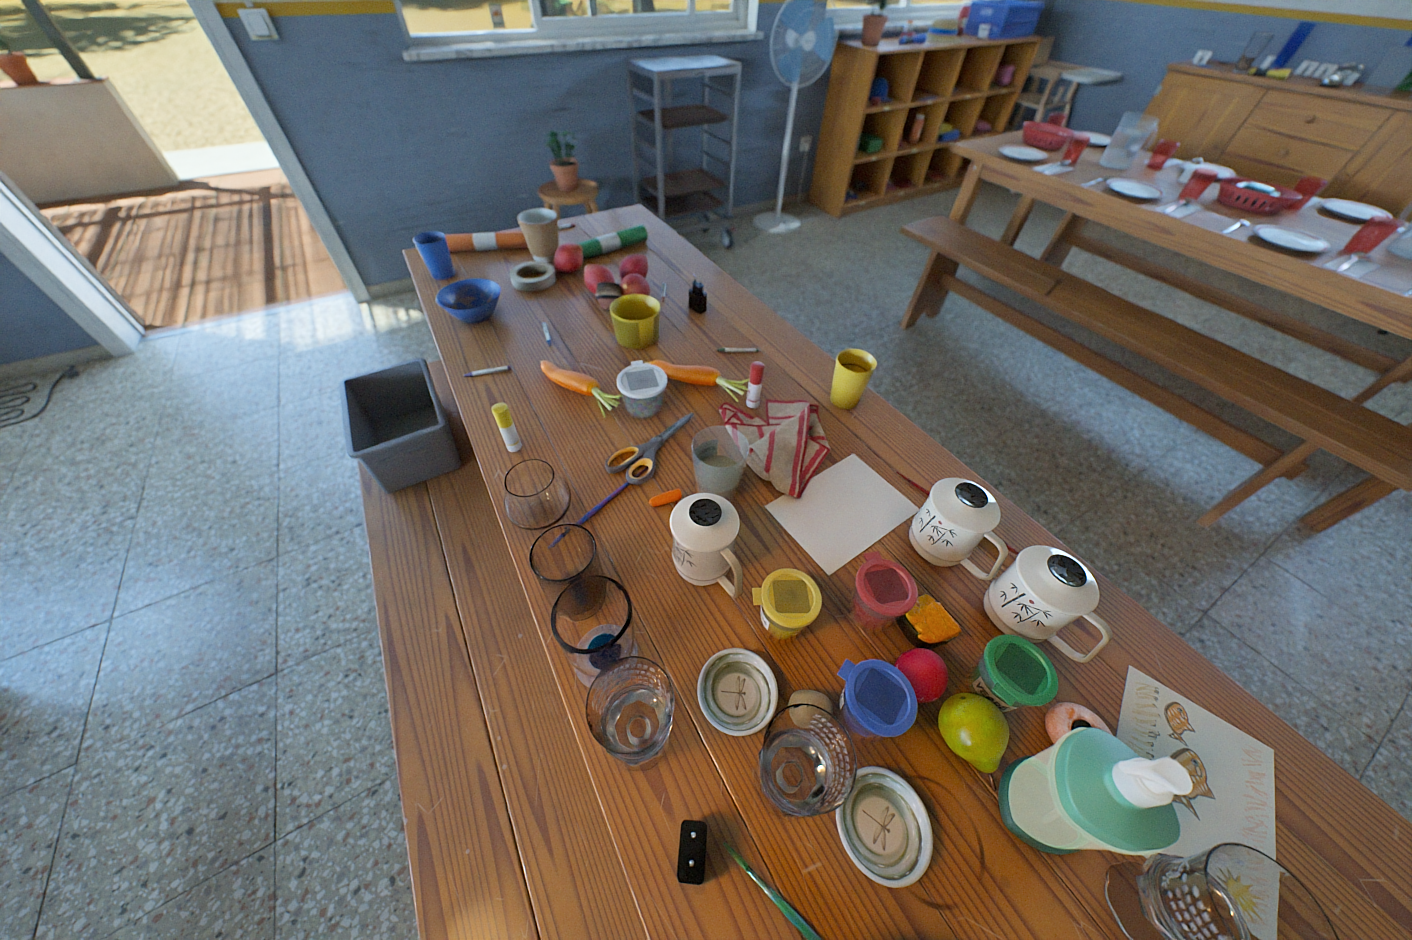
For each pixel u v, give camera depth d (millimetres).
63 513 1590
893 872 465
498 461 826
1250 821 509
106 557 1486
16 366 2010
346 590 1433
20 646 1301
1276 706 1278
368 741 1171
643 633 630
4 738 1156
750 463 826
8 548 1498
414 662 873
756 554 715
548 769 767
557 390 957
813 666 607
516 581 985
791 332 1117
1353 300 1427
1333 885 477
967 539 641
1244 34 2930
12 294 1881
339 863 1018
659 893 461
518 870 684
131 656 1290
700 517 607
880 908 457
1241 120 2776
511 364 1012
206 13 1688
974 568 680
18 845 1025
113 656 1289
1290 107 2613
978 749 502
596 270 1153
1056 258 2797
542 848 701
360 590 1434
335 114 2024
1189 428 2013
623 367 1012
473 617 932
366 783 1114
